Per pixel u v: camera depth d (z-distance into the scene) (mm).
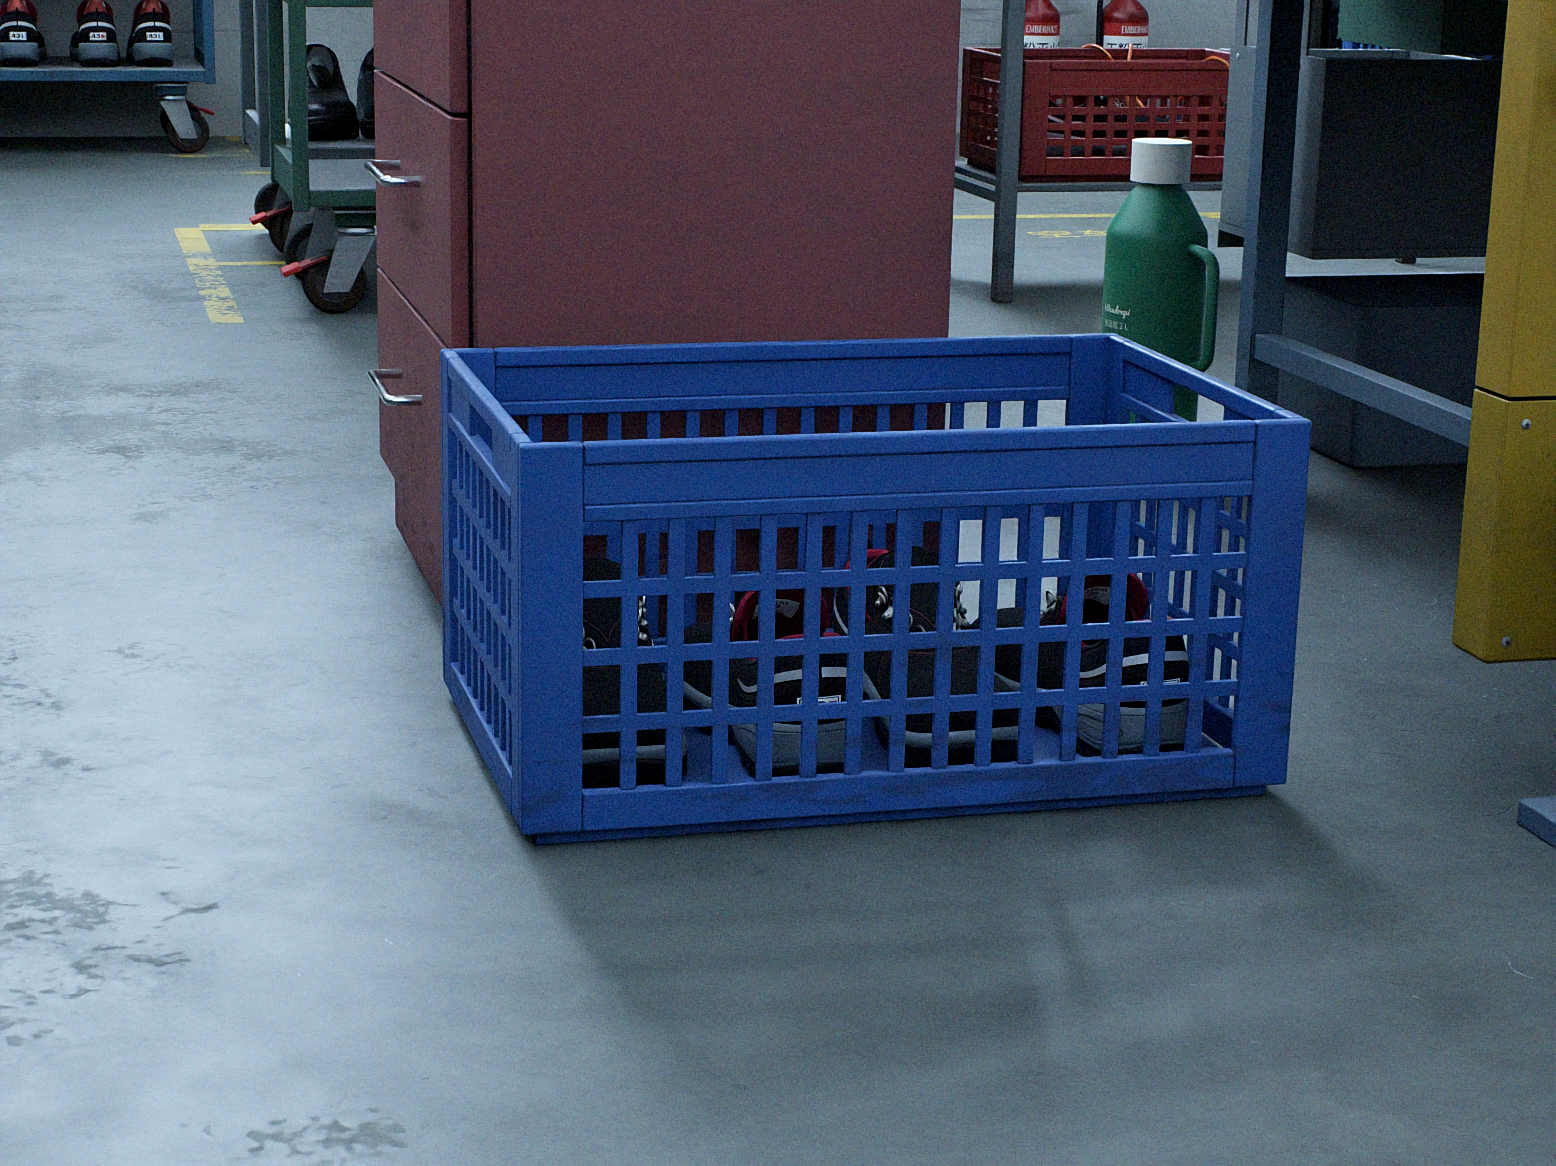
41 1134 1546
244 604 2642
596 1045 1677
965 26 7391
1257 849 2038
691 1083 1628
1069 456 2033
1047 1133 1573
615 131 2334
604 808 2007
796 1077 1639
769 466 1976
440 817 2069
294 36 4160
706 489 1969
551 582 1954
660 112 2340
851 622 2022
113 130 6904
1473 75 3237
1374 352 3308
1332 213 3236
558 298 2358
